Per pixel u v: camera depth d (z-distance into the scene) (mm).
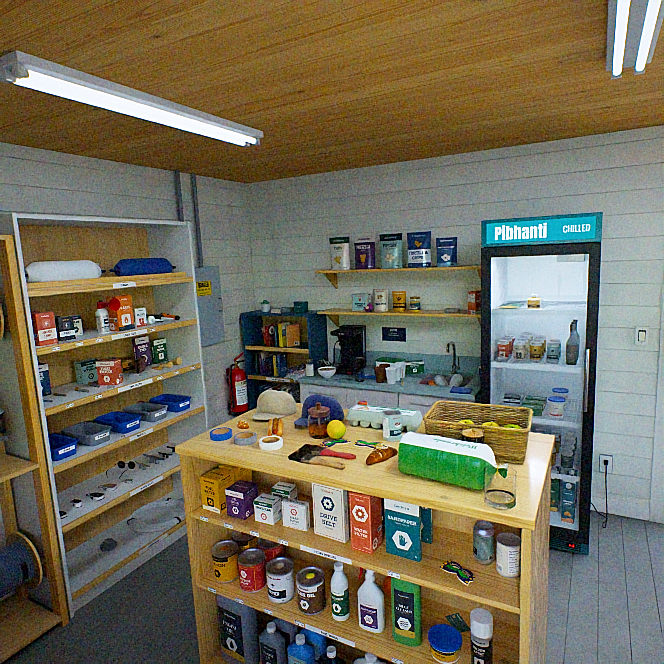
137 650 2278
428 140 2911
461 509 1370
